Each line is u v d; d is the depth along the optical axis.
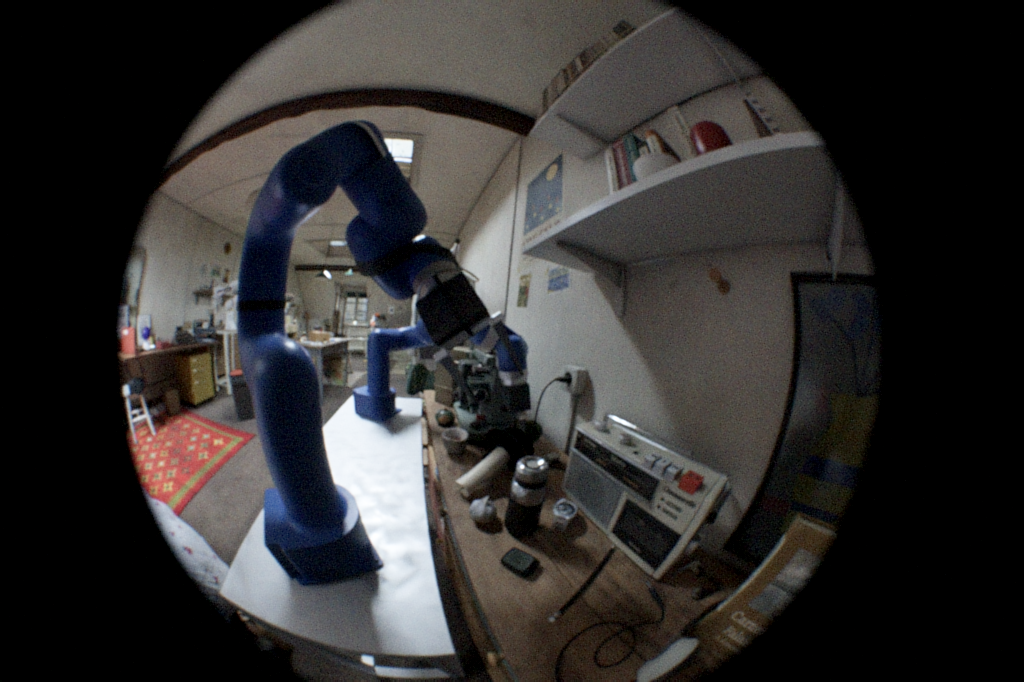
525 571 0.208
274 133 0.429
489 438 0.528
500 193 1.369
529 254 0.492
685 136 0.142
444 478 0.445
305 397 0.143
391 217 0.226
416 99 0.627
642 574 0.173
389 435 0.532
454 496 0.389
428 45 0.241
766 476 0.119
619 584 0.168
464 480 0.393
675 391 0.334
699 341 0.292
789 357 0.125
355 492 0.289
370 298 5.533
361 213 0.213
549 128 0.419
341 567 0.125
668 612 0.083
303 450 0.136
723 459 0.213
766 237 0.126
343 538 0.140
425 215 0.265
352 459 0.382
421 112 0.819
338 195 1.647
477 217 1.980
